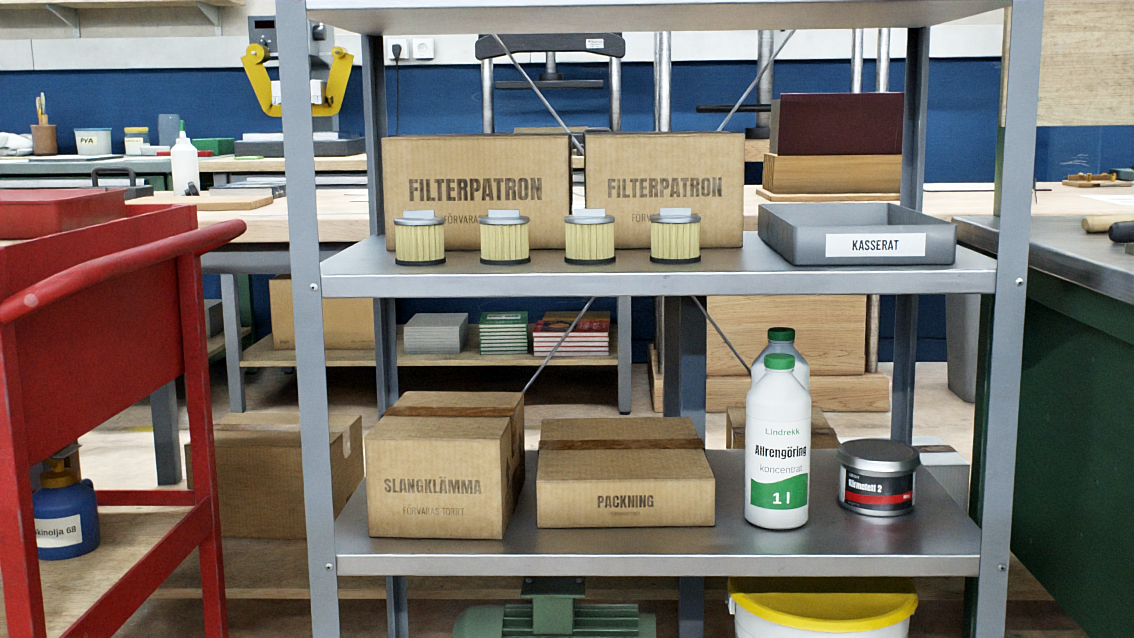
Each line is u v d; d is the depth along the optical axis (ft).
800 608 4.976
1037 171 14.264
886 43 12.165
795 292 4.334
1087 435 4.746
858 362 12.692
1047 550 5.188
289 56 4.217
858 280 4.318
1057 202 6.439
